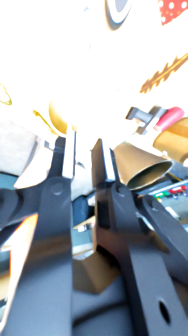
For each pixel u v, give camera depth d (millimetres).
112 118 511
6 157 1452
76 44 341
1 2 296
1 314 5297
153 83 460
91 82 400
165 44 398
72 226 2571
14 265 359
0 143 1295
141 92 469
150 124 522
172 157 635
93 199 2753
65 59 352
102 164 54
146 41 379
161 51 405
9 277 1325
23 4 299
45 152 554
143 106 517
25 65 347
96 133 559
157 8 350
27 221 444
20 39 322
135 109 480
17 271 345
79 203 2760
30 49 332
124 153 576
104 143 62
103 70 388
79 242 2470
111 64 381
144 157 479
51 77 370
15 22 309
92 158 75
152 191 1698
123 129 583
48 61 349
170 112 532
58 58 348
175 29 386
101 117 495
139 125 591
